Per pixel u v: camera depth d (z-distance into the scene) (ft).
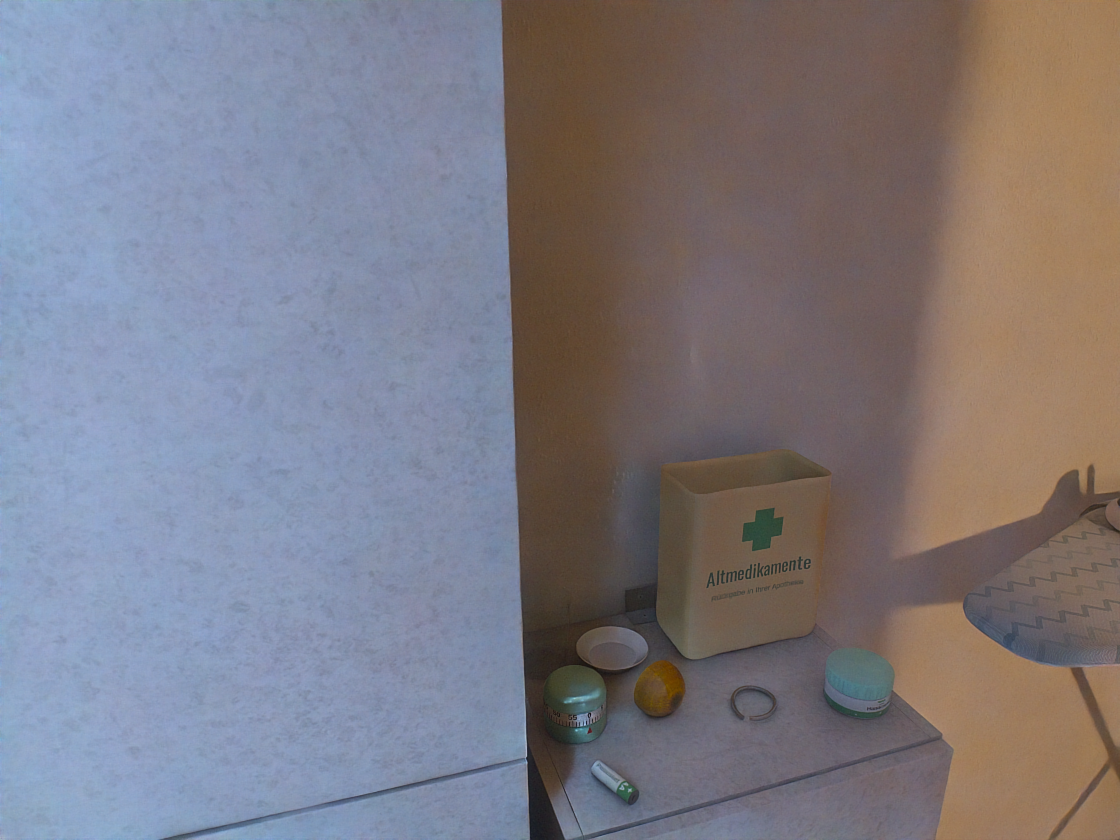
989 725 4.084
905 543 3.467
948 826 4.253
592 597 3.021
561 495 2.840
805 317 2.937
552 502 2.837
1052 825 4.605
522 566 2.880
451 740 1.726
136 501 1.360
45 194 1.179
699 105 2.557
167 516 1.385
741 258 2.776
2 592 1.334
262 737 1.578
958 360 3.240
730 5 2.487
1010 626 2.599
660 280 2.704
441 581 1.597
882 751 2.302
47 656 1.392
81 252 1.218
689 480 2.874
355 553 1.520
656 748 2.336
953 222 3.019
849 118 2.742
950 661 3.817
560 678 2.403
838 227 2.863
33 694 1.404
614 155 2.519
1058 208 3.165
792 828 2.189
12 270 1.195
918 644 3.702
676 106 2.534
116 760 1.494
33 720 1.419
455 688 1.687
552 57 2.366
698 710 2.504
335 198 1.313
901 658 3.694
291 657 1.544
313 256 1.330
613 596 3.051
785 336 2.934
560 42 2.360
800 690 2.593
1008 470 3.535
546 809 2.200
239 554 1.447
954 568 3.619
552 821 2.136
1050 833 4.627
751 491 2.609
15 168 1.156
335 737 1.631
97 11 1.129
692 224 2.678
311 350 1.377
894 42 2.707
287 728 1.589
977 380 3.308
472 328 1.456
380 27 1.255
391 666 1.621
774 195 2.742
